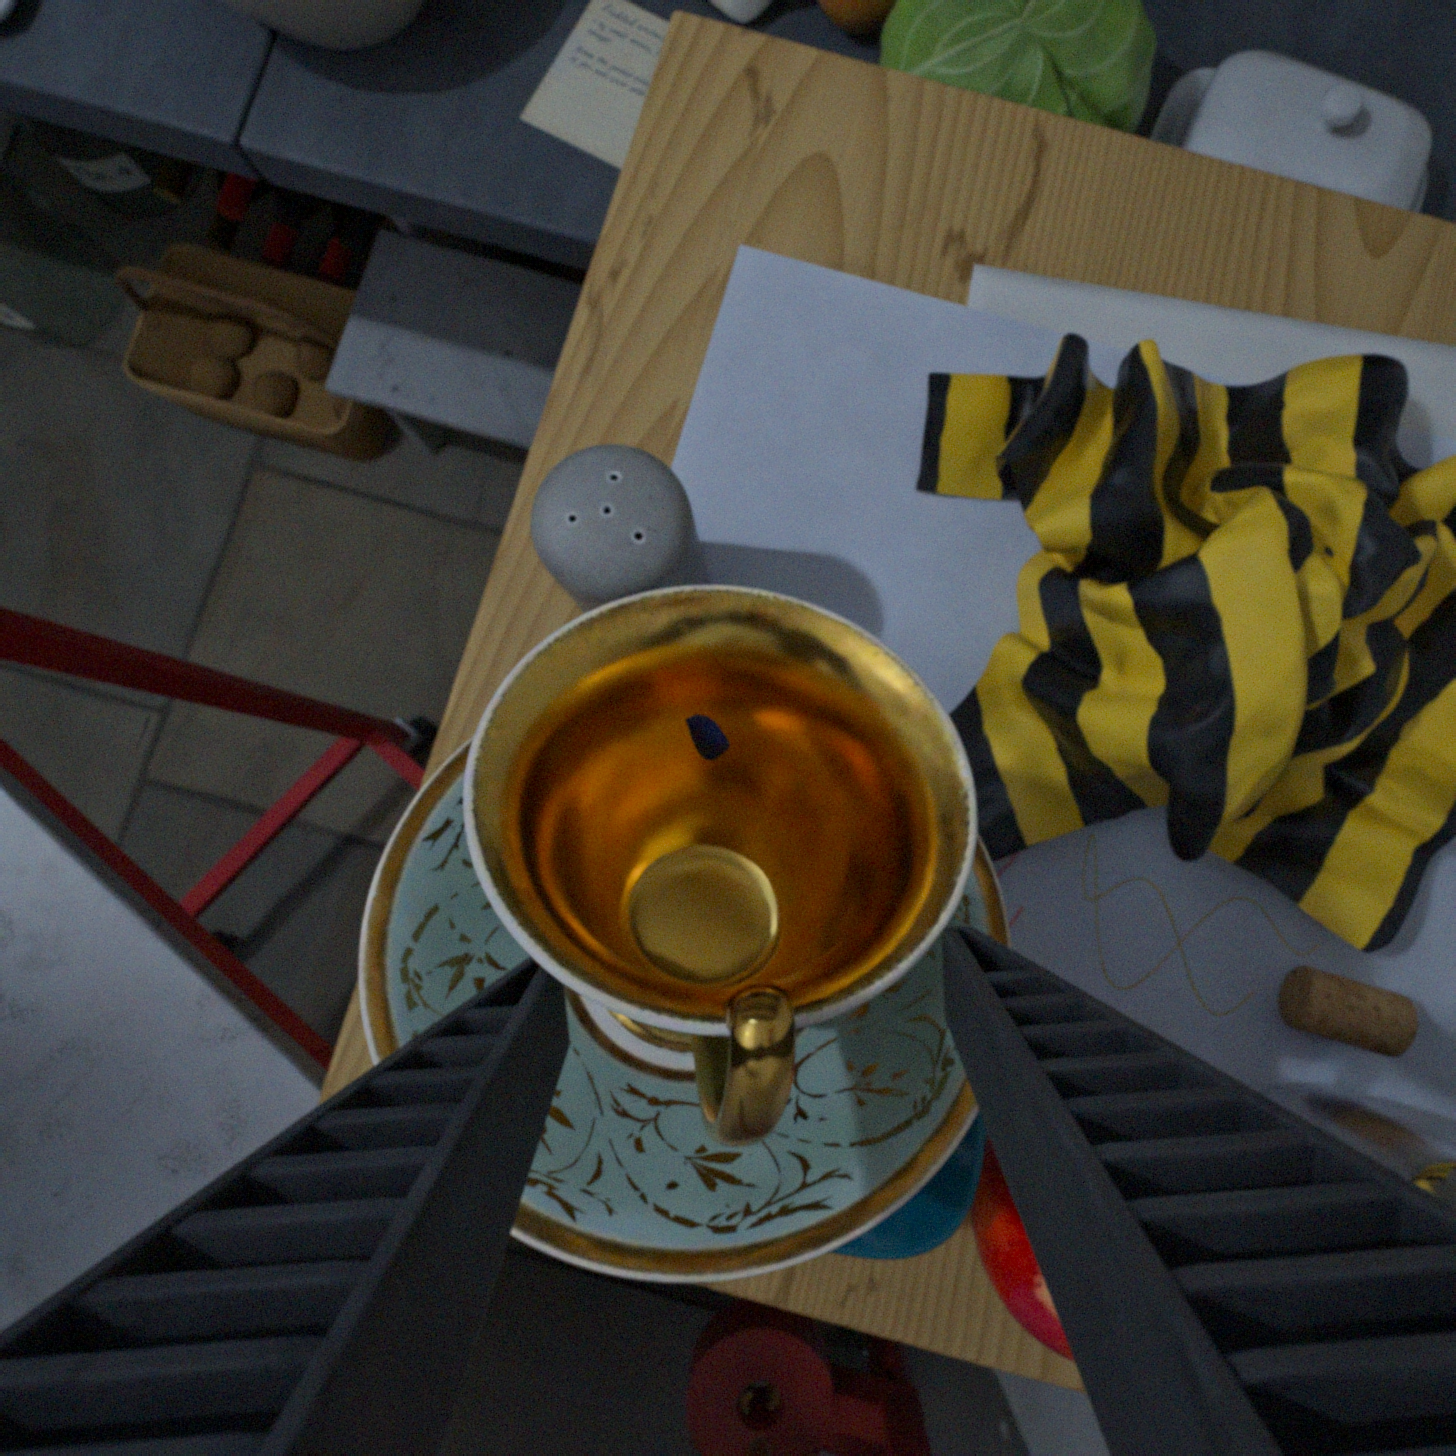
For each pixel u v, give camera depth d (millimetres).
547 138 624
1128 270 392
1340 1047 362
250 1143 438
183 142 636
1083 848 367
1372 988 348
